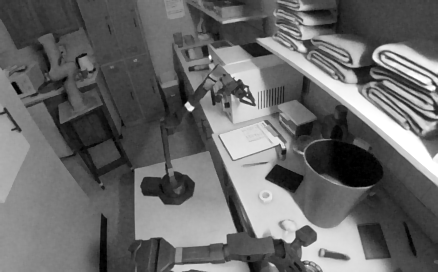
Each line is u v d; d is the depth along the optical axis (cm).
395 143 45.2
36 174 119.0
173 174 113.7
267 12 155.1
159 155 262.2
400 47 44.6
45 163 131.8
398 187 81.8
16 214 93.2
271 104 136.9
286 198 96.4
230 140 128.6
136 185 132.6
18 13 190.9
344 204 68.6
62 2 199.3
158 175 136.7
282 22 90.6
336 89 63.6
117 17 224.1
